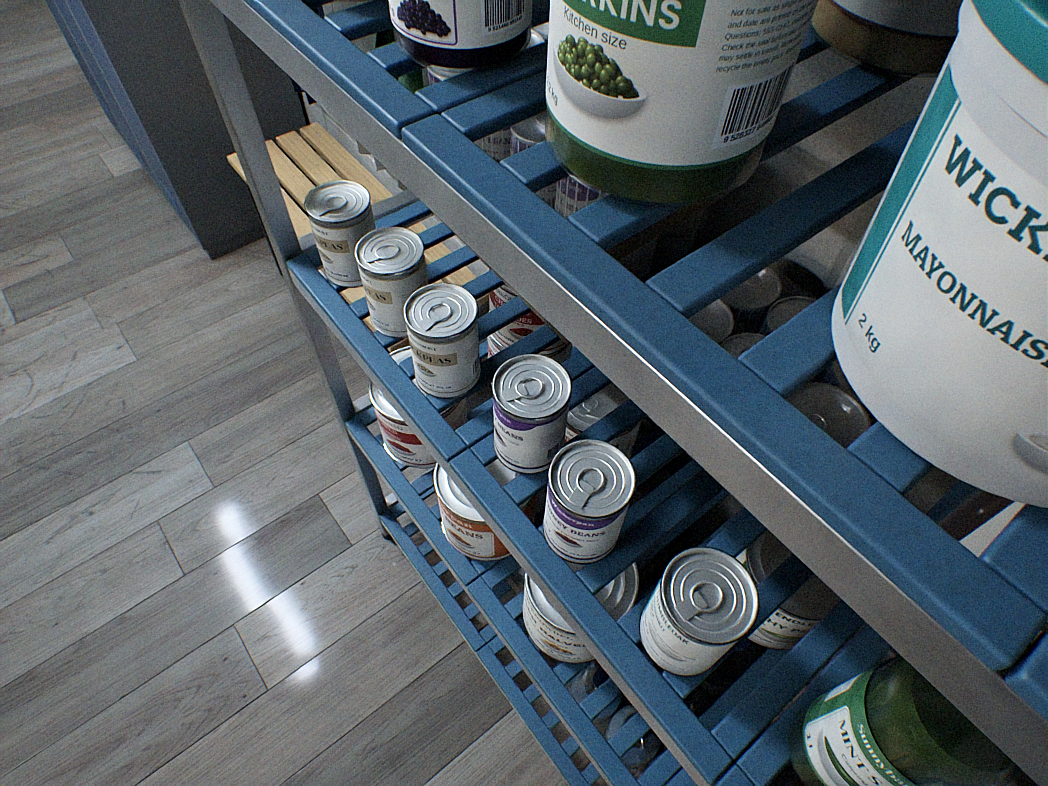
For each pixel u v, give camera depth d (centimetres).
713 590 53.2
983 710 24.4
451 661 150.4
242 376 195.5
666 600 52.6
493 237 36.7
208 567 161.8
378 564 163.2
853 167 37.9
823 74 70.3
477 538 99.4
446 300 70.9
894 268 24.2
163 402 189.5
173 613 155.2
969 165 19.9
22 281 215.8
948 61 21.8
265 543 165.7
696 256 33.3
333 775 136.9
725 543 66.8
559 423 64.9
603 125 32.0
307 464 179.0
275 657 150.0
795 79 73.1
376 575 161.6
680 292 31.8
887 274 24.7
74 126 265.6
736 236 34.2
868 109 68.4
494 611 101.8
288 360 199.4
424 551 148.8
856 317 27.3
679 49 28.0
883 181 37.3
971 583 23.7
